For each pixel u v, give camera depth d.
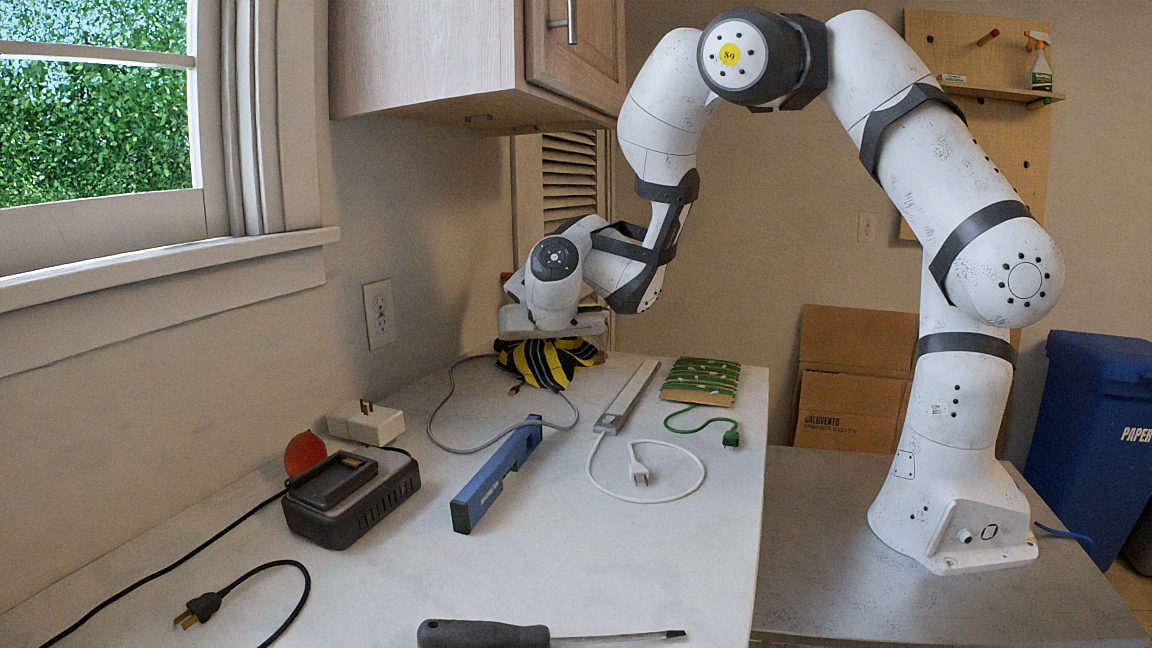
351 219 0.753
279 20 0.547
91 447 0.404
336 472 0.519
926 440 0.462
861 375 1.747
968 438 0.427
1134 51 1.049
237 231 0.597
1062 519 1.191
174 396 0.500
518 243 1.254
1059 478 1.217
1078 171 1.266
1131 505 1.067
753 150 1.754
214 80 0.543
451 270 1.026
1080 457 1.129
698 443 0.685
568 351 1.023
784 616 0.419
